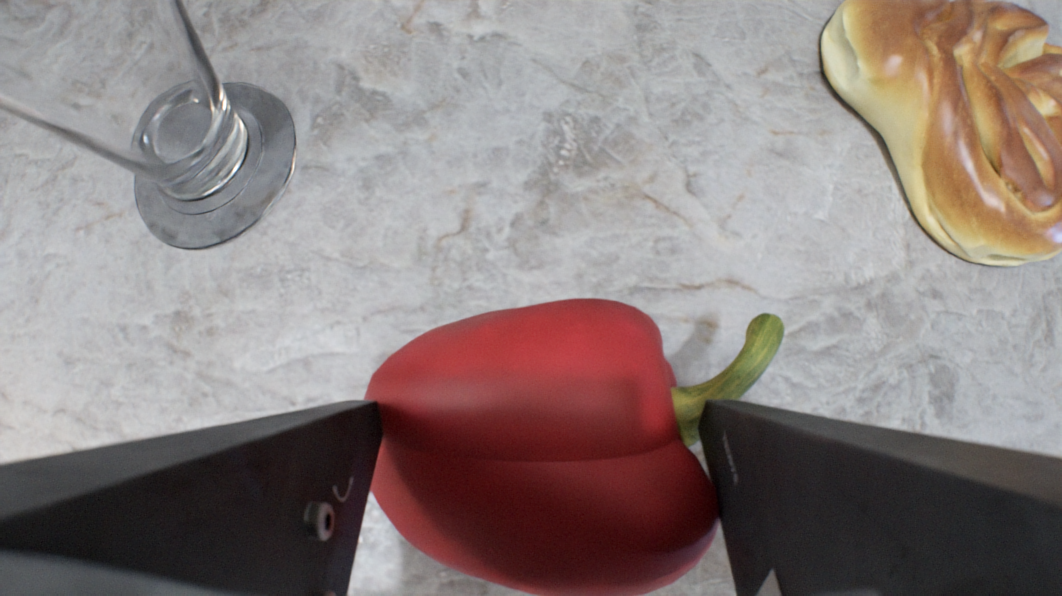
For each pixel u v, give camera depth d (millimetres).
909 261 210
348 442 100
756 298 202
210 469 54
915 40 187
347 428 100
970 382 199
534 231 204
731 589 178
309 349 191
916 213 209
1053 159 171
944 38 184
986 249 189
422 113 213
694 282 203
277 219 201
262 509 65
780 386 195
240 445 61
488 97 216
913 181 203
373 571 175
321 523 78
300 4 224
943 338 203
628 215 207
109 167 203
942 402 197
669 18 230
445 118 213
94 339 187
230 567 55
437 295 197
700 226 208
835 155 219
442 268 199
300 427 79
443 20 224
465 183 207
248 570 59
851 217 212
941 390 198
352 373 190
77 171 202
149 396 184
